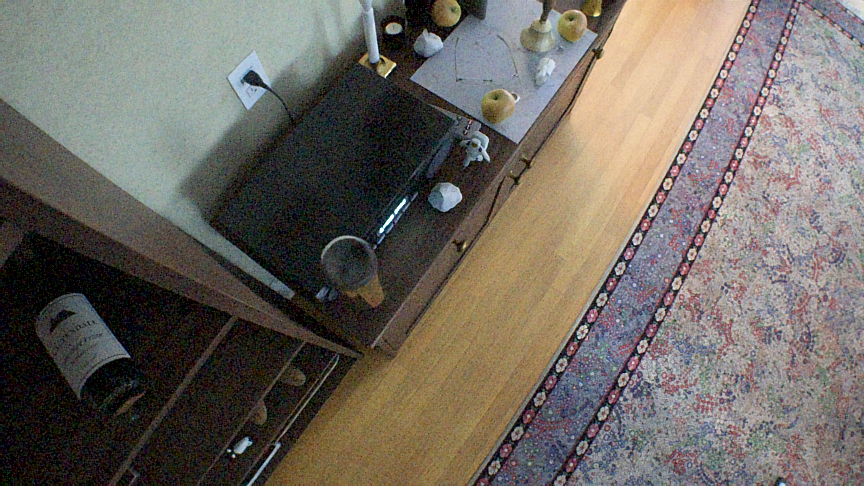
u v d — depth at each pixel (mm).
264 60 871
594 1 1117
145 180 773
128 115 659
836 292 1752
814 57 2127
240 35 773
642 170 1888
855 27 2227
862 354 1672
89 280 548
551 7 996
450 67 1083
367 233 832
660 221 1819
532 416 1594
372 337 903
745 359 1664
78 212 272
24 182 220
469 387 1623
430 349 1658
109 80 591
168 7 606
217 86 801
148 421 501
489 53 1098
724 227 1821
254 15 771
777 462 1545
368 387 1612
